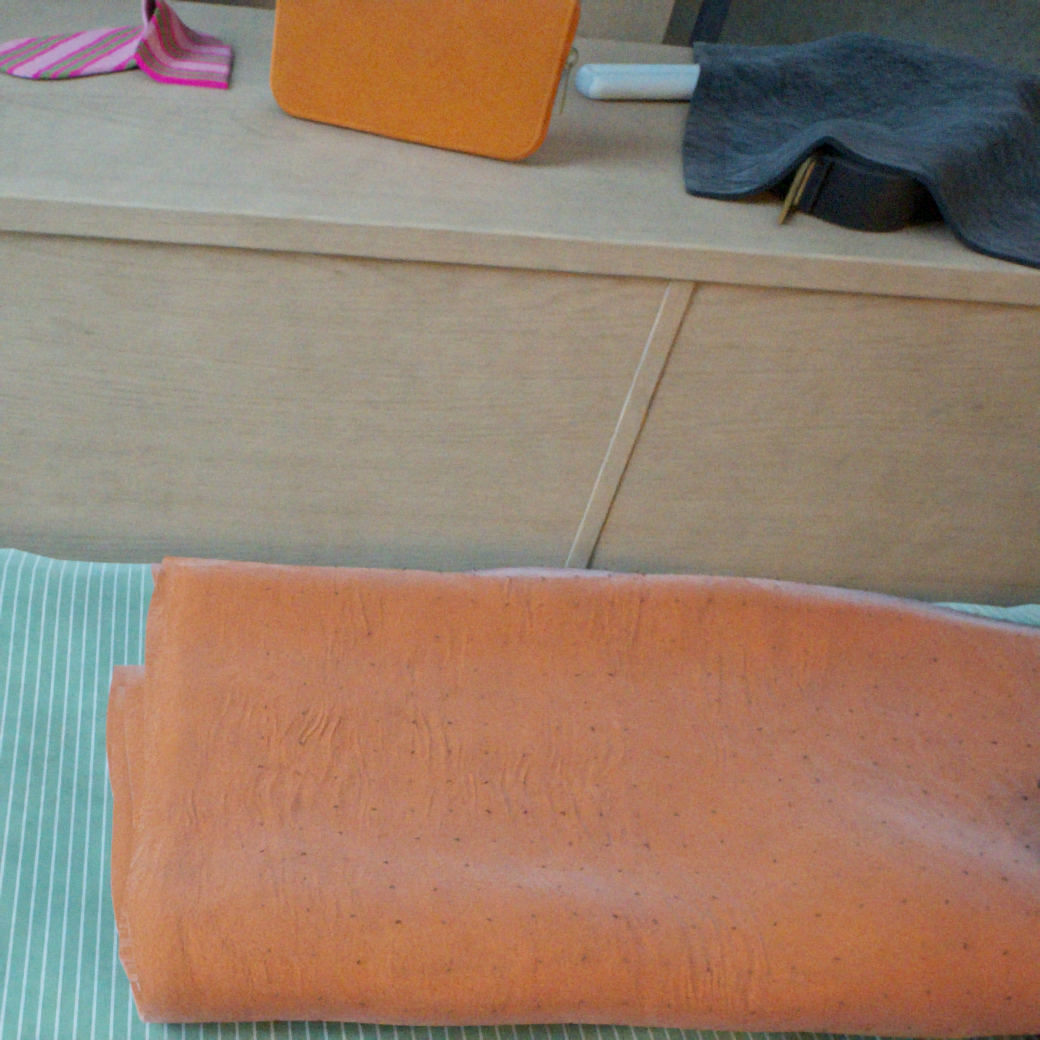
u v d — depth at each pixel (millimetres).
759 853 632
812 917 588
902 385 863
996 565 994
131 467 896
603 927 578
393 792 649
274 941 557
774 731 703
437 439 886
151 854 598
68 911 630
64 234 757
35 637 750
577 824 646
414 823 634
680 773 677
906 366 851
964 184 817
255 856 601
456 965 561
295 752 659
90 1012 592
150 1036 585
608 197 811
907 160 790
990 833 657
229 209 749
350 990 556
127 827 657
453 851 620
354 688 691
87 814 674
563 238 768
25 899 632
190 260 777
